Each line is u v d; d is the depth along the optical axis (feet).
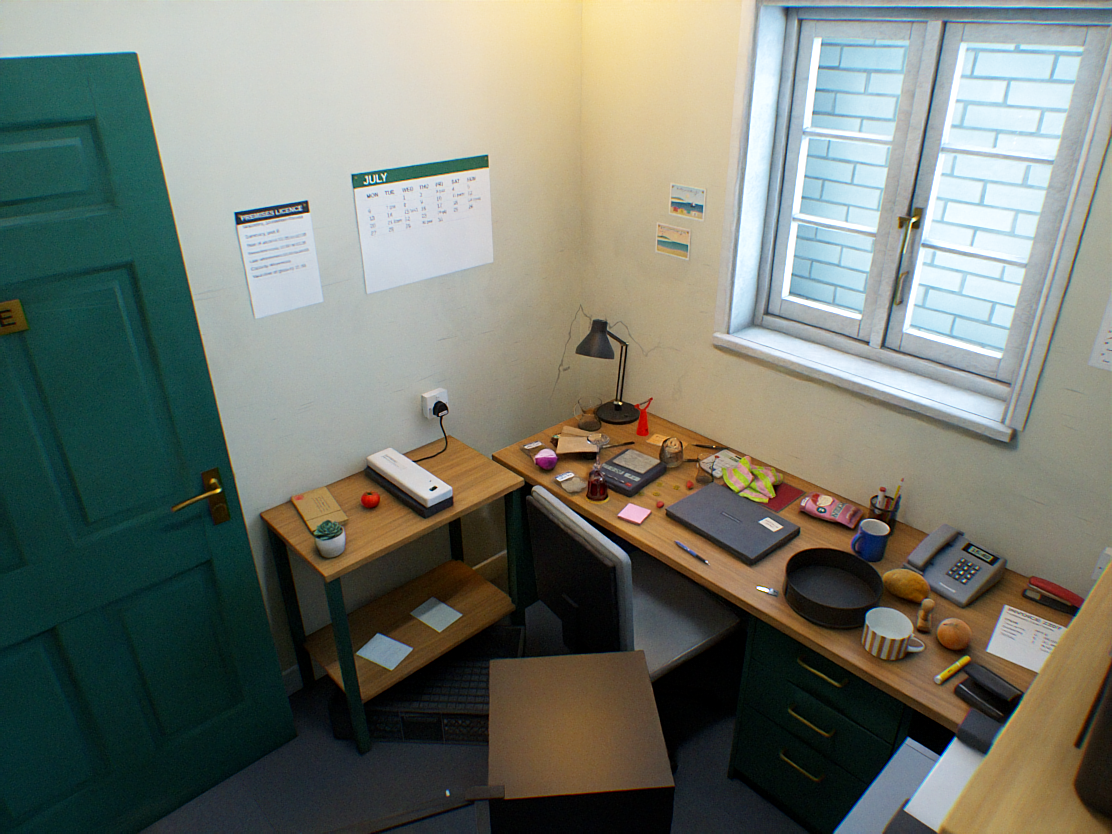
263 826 7.331
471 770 7.905
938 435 7.092
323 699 8.728
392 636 8.628
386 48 7.077
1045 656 6.014
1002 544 6.975
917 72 6.701
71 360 5.526
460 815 5.015
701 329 8.737
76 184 5.185
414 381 8.602
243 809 7.489
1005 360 6.951
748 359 8.395
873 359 7.821
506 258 8.939
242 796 7.617
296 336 7.419
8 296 5.140
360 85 7.024
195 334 6.075
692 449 8.933
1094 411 6.068
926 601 6.246
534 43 8.205
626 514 7.716
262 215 6.787
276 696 7.857
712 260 8.316
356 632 8.682
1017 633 6.245
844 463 7.931
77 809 6.699
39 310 5.279
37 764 6.328
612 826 5.236
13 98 4.771
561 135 8.897
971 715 4.766
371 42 6.959
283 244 7.010
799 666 6.581
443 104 7.690
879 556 7.053
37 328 5.307
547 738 5.435
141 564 6.387
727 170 7.815
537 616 9.954
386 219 7.665
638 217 8.876
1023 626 6.316
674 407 9.442
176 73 5.949
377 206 7.547
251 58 6.295
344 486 8.201
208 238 6.540
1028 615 6.433
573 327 10.134
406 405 8.635
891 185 7.191
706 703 8.550
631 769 5.208
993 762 1.606
